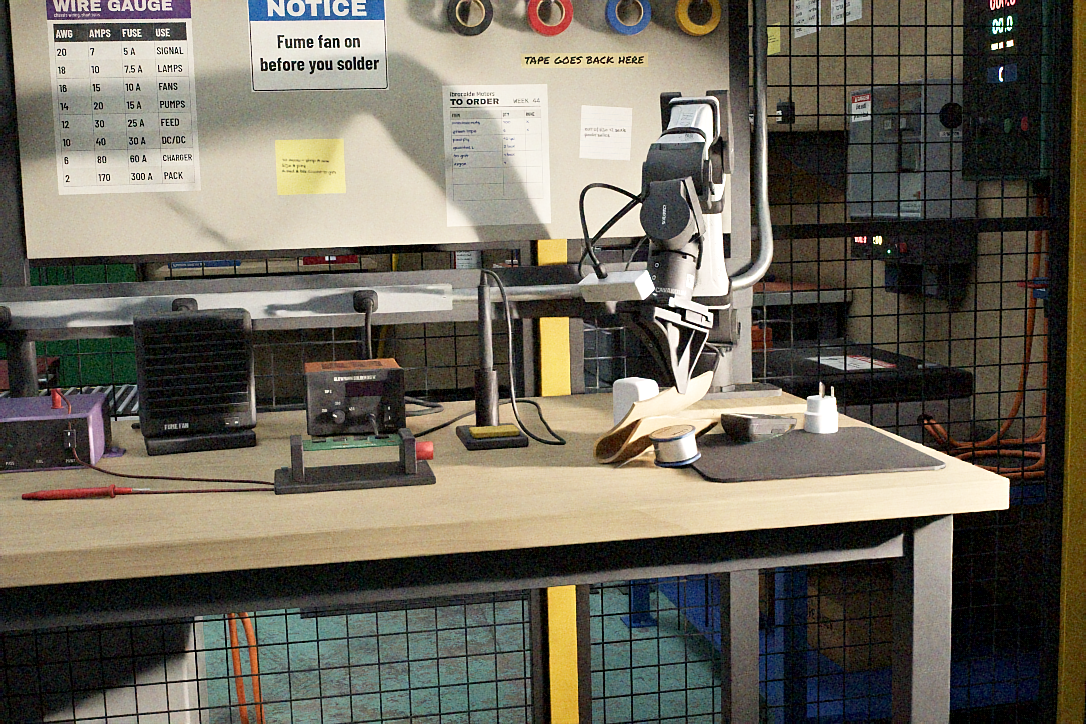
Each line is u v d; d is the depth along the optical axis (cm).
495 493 144.7
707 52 205.5
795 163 401.2
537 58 200.6
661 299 150.7
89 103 189.3
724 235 213.0
